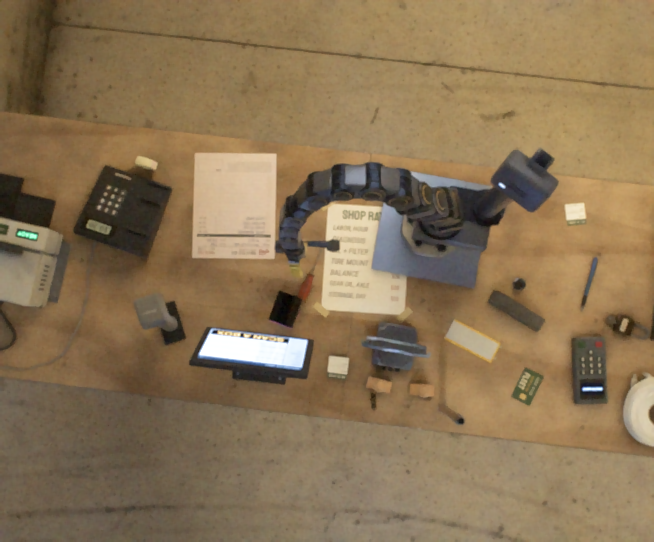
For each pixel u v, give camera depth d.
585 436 2.004
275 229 2.058
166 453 2.963
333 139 3.037
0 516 2.958
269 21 3.076
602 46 3.042
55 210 2.073
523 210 2.049
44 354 2.046
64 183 2.078
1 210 2.070
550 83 3.036
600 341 1.991
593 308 2.027
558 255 2.038
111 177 2.049
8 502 2.961
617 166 3.008
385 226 2.035
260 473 2.951
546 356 2.020
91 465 2.965
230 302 2.047
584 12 3.054
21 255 1.940
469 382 2.020
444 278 2.023
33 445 2.975
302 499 2.941
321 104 3.048
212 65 3.068
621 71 3.034
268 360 1.793
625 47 3.040
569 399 2.011
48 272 2.013
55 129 2.089
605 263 2.035
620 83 3.031
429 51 3.055
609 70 3.035
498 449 2.940
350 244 2.051
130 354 2.042
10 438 2.979
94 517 2.951
